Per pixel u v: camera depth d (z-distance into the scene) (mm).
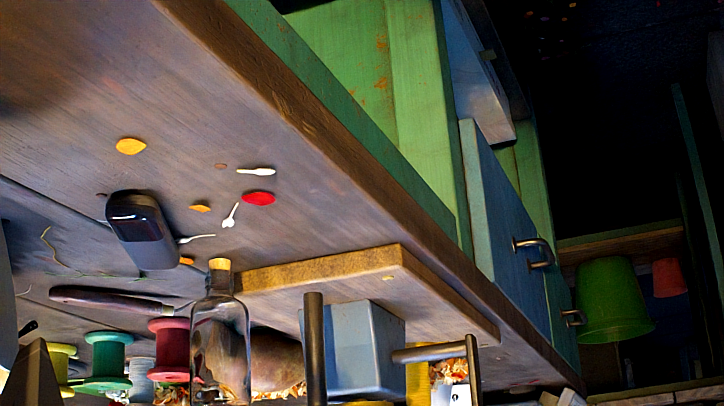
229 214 435
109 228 451
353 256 502
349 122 482
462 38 1195
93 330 690
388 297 553
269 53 334
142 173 378
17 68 281
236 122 334
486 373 1040
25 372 176
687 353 4859
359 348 550
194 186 396
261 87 319
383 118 809
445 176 738
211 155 363
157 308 579
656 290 2517
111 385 683
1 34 259
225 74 297
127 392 907
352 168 407
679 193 2205
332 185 405
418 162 755
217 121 332
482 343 738
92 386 686
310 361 509
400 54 806
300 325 570
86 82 295
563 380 1171
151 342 746
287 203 425
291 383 707
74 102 308
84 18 256
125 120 326
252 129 341
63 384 729
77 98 306
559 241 2411
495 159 888
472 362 540
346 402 593
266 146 358
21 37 262
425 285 532
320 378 505
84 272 525
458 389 1128
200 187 398
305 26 895
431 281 546
